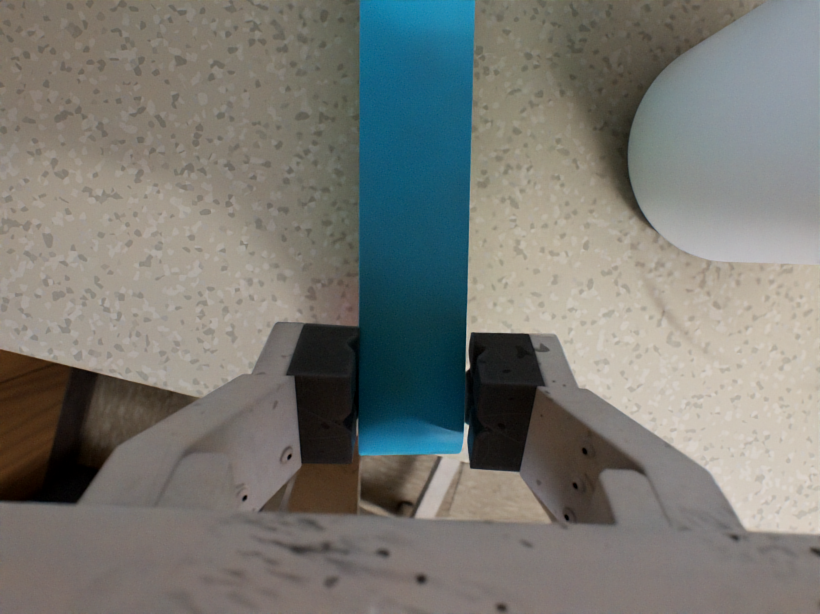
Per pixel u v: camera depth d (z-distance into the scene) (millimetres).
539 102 165
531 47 163
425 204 89
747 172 113
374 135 87
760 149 108
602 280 173
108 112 155
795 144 99
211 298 163
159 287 162
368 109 87
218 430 67
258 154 160
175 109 157
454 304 92
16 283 158
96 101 155
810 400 184
